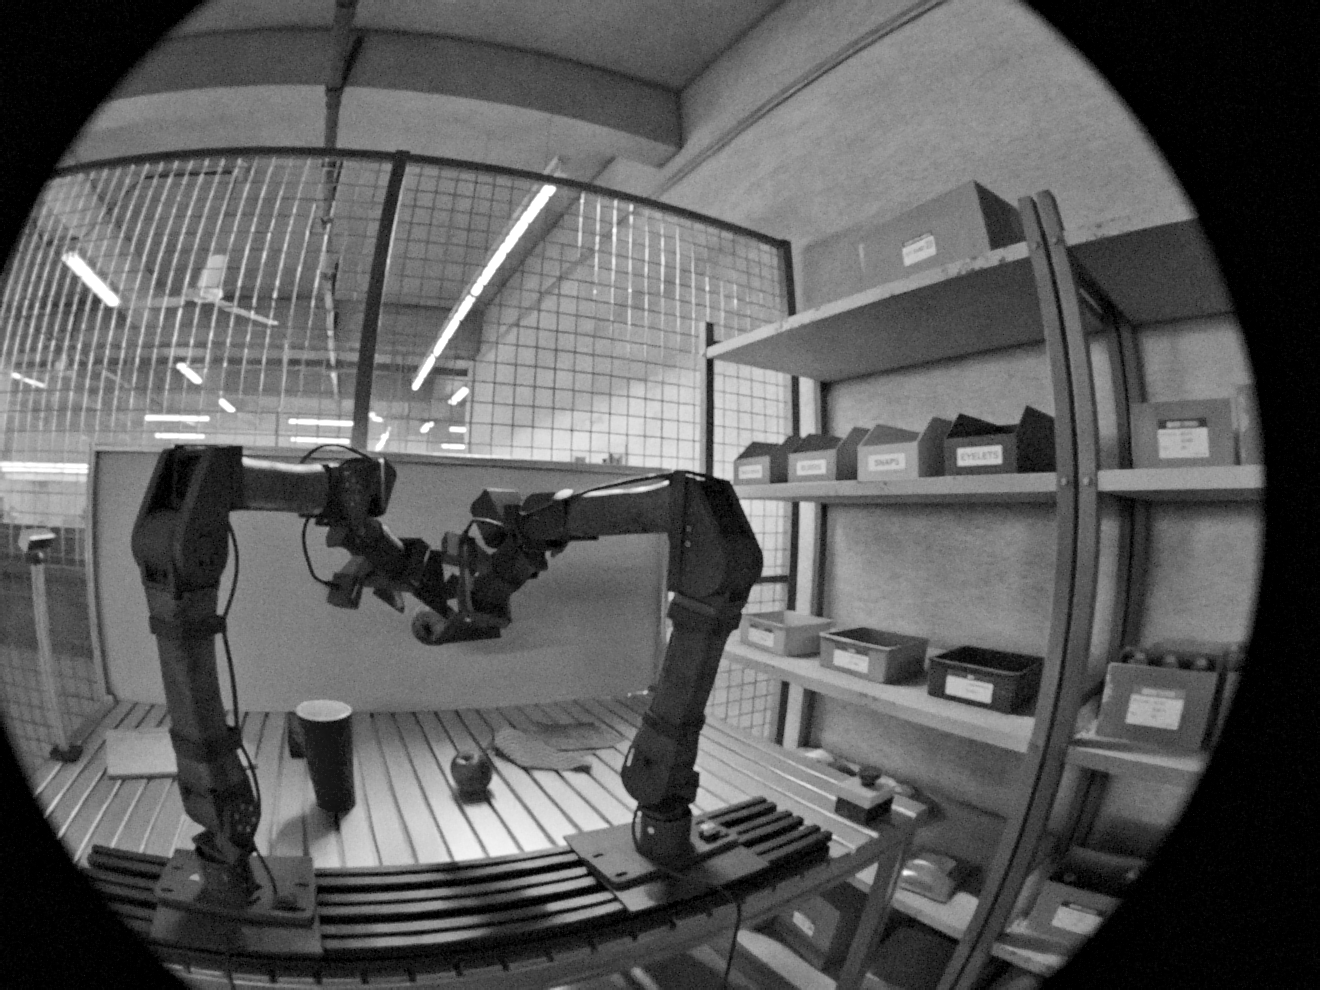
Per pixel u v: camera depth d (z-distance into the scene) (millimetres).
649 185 2814
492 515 787
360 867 529
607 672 1434
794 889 606
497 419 5395
